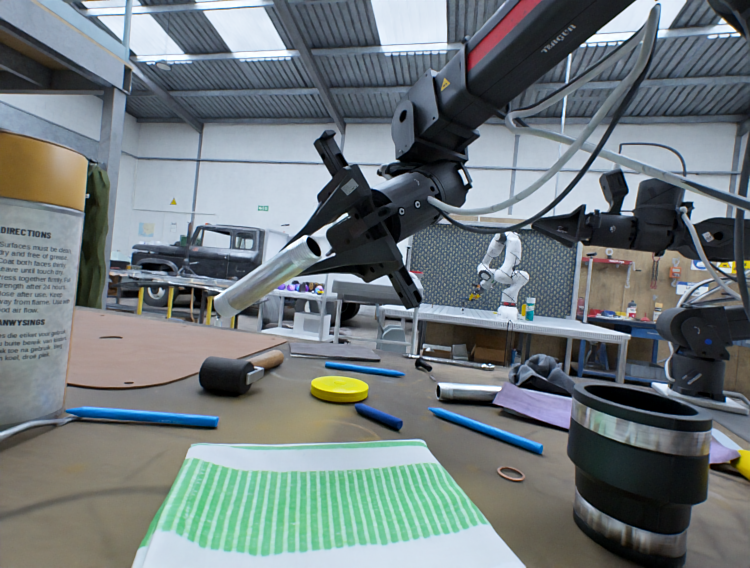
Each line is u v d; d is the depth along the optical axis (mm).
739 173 8654
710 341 553
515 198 280
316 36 8022
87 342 561
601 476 211
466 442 342
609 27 6913
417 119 375
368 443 262
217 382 401
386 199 324
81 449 265
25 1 2268
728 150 8783
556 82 8336
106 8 8120
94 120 11085
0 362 276
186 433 304
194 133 12089
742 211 237
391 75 8862
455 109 347
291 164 11288
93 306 2735
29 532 186
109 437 285
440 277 4144
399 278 335
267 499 202
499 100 341
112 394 372
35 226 283
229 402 383
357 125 10846
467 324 2819
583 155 9469
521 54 295
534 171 9726
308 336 4862
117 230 12118
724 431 454
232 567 160
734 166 8718
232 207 11709
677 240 611
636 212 619
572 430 236
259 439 307
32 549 176
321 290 4709
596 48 7396
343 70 8917
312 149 11145
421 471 242
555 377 562
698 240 561
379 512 206
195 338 671
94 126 11099
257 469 223
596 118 254
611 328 4474
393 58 8380
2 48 2811
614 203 626
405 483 232
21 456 250
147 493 222
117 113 2885
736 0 182
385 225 326
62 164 294
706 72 7674
